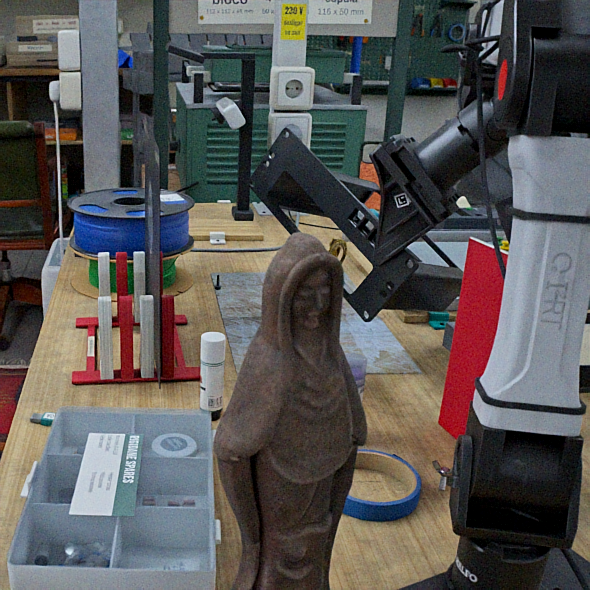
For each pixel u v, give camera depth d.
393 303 0.865
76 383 0.874
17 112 3.984
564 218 0.451
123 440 0.665
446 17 4.304
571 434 0.478
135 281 1.012
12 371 2.556
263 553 0.409
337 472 0.403
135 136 2.876
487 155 0.722
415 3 4.268
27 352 2.715
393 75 1.724
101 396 0.850
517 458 0.491
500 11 0.603
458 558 0.530
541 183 0.451
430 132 4.593
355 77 1.754
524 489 0.490
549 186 0.450
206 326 1.042
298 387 0.353
